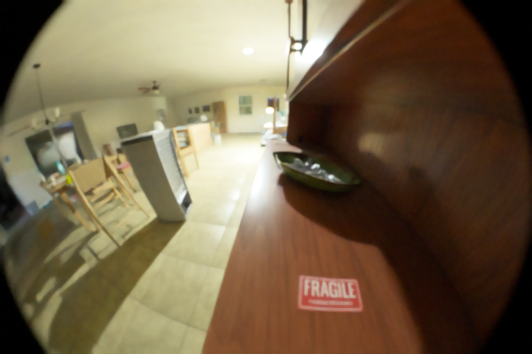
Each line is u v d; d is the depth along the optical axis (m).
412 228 0.223
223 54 2.093
